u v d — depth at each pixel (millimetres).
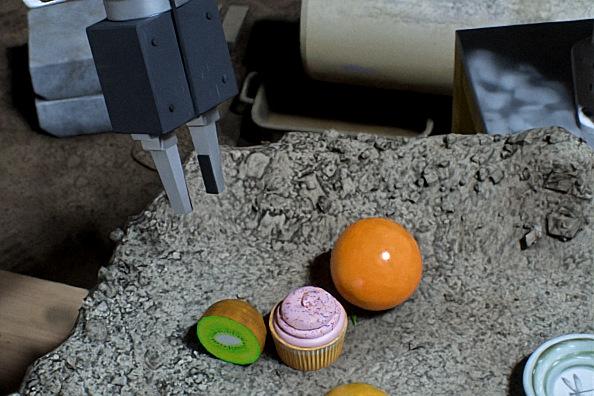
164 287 1204
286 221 1236
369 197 1244
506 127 1569
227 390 1122
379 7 2452
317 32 2489
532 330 1153
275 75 2842
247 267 1218
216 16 1054
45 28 2758
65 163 2751
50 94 2729
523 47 1671
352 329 1163
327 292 1130
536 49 1668
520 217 1208
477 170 1220
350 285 1136
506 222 1210
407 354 1141
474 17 2421
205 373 1135
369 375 1128
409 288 1141
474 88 1621
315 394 1116
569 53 1660
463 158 1231
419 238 1224
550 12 2396
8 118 2854
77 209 2656
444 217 1225
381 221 1148
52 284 1885
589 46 1573
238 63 2939
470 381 1119
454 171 1229
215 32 1054
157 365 1143
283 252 1229
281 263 1220
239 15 3053
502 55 1662
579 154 1180
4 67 2976
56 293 1873
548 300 1176
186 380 1131
